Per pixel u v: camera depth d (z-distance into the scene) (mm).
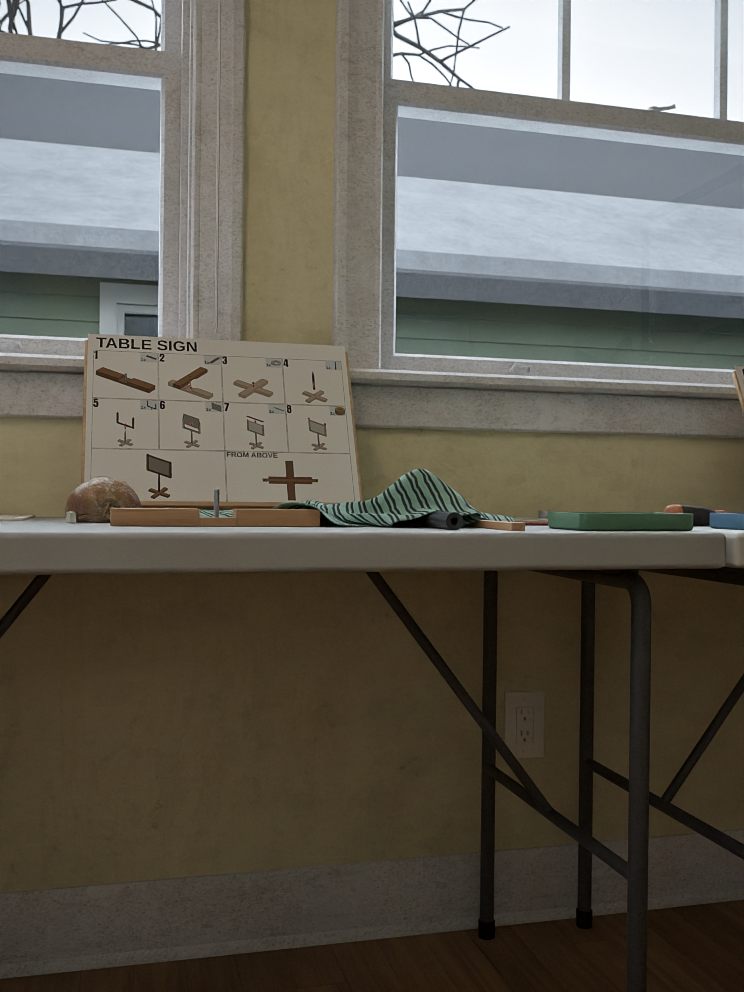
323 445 1560
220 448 1515
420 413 1726
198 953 1628
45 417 1572
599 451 1829
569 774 1818
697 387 1830
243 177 1642
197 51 1627
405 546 1094
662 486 1863
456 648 1761
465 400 1747
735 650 1905
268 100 1670
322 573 1698
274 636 1678
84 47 1652
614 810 1841
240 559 1048
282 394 1582
